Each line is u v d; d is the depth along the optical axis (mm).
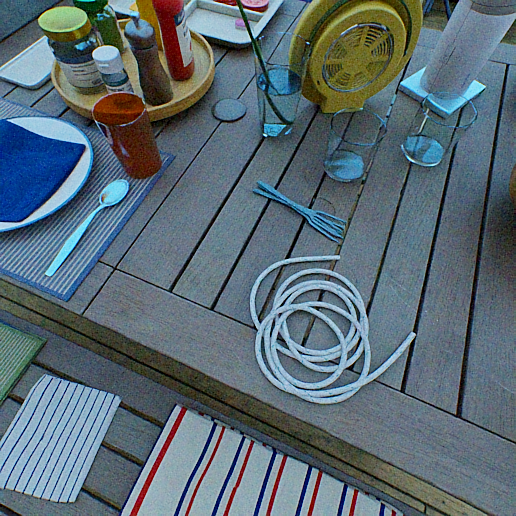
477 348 427
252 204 533
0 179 540
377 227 514
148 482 560
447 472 363
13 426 629
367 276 474
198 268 478
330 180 560
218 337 430
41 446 618
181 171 566
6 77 663
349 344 421
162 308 449
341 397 391
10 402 656
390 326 440
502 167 576
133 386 670
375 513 567
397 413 390
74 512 576
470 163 581
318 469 598
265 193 536
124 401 657
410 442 376
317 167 573
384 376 409
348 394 393
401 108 649
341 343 416
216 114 627
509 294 463
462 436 379
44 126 589
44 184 534
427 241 503
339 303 454
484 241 504
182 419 602
